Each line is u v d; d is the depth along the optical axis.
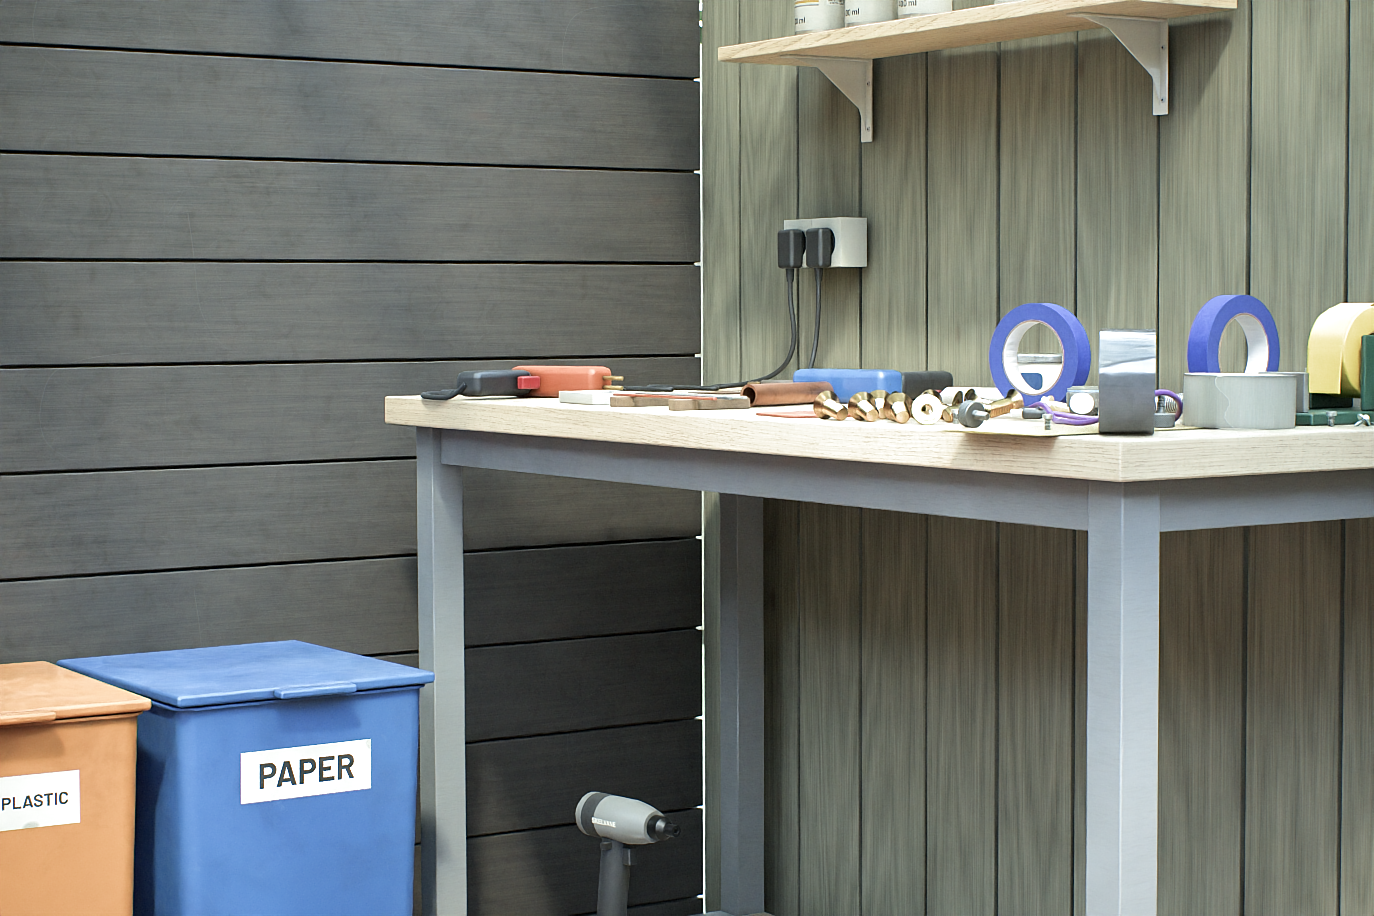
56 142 3.248
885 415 2.531
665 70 3.738
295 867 3.030
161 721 2.977
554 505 3.672
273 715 2.998
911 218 3.368
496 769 3.641
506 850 3.656
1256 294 2.853
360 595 3.512
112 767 2.894
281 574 3.446
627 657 3.751
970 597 3.293
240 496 3.408
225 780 2.969
